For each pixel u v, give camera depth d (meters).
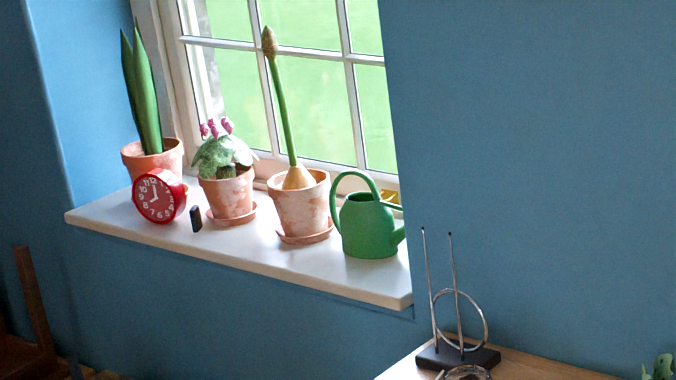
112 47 3.066
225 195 2.799
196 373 2.984
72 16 2.957
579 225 2.084
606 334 2.139
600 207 2.042
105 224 2.931
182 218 2.912
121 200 3.069
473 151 2.168
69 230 3.093
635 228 2.015
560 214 2.101
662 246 1.995
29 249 3.251
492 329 2.306
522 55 2.023
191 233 2.818
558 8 1.945
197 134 3.171
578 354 2.197
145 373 3.129
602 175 2.015
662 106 1.895
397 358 2.505
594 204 2.048
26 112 3.008
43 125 2.984
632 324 2.095
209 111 3.250
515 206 2.156
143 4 3.052
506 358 2.254
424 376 2.222
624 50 1.899
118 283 3.046
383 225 2.552
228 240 2.757
